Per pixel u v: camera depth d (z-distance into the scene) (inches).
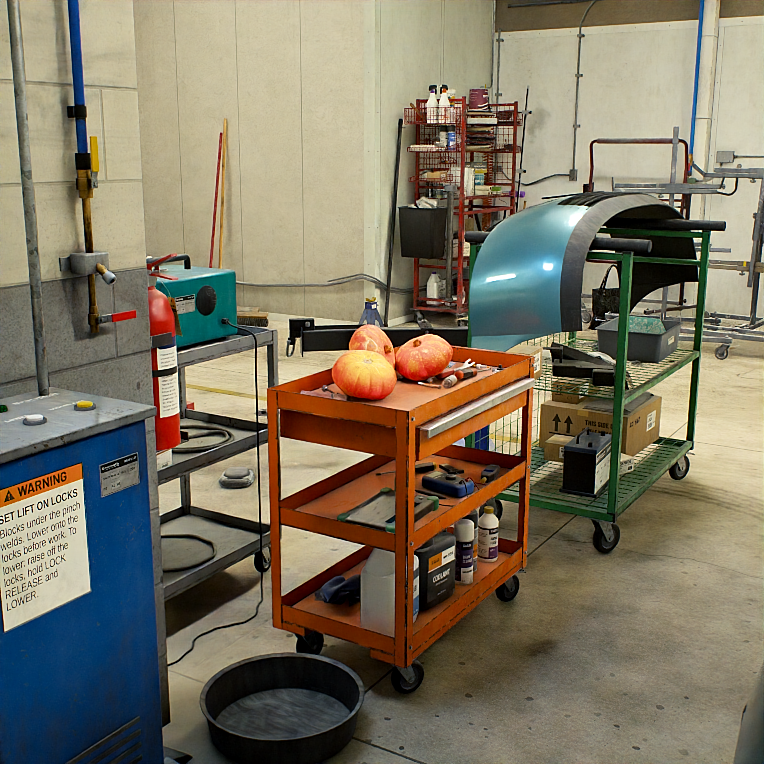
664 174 351.78
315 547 150.28
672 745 100.63
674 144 295.07
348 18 309.73
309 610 115.94
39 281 78.12
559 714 106.09
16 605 68.82
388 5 310.49
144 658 80.64
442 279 361.49
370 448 104.46
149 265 96.02
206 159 351.01
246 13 329.65
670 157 349.52
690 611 129.78
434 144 316.28
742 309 346.81
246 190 344.32
